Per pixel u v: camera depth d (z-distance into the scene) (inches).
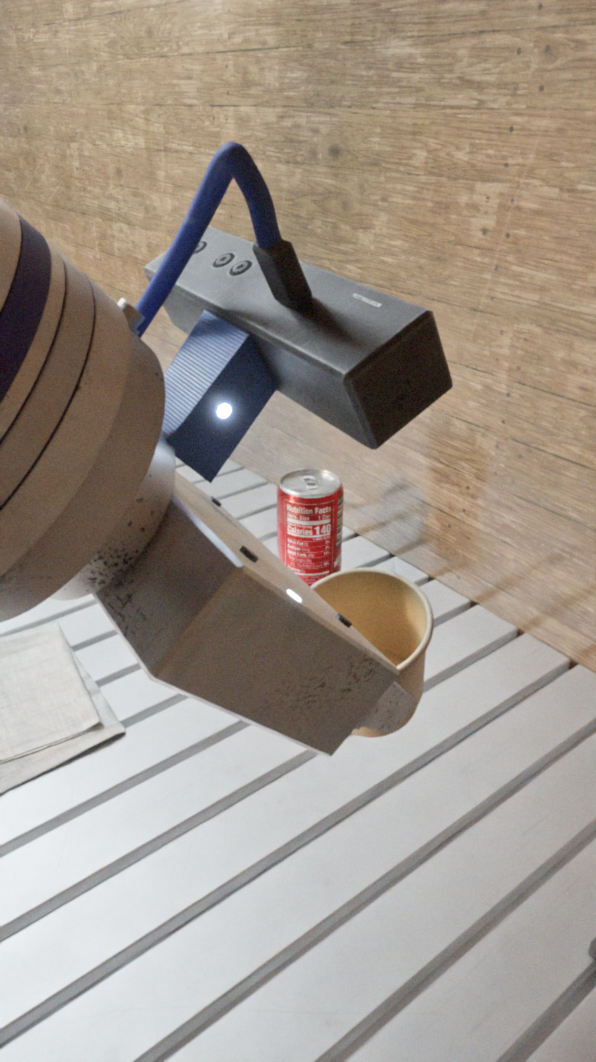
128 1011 16.80
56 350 6.46
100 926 18.52
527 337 24.80
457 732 24.28
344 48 27.19
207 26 32.83
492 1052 16.09
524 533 27.42
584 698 25.64
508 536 28.07
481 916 18.77
